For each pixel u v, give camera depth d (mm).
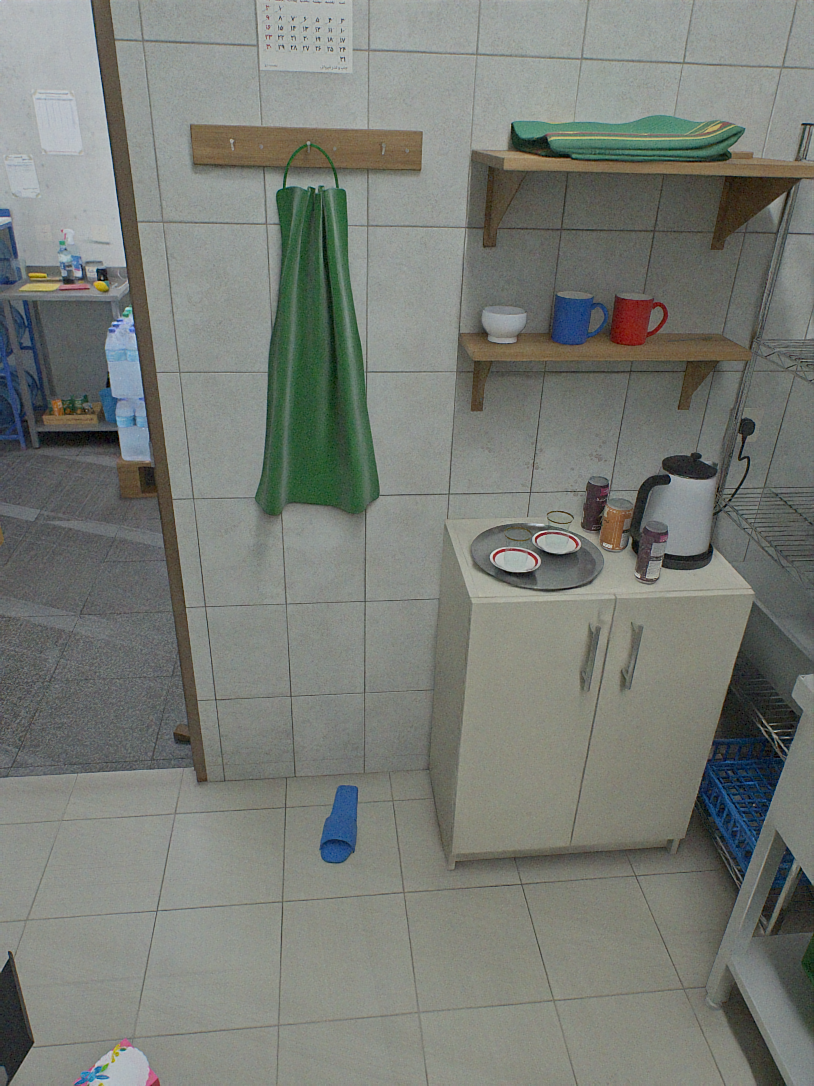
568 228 1646
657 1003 1752
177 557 1924
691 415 1884
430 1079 1600
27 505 3814
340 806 2198
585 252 1674
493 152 1447
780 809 1418
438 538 1974
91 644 2852
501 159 1316
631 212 1644
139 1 1385
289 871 2027
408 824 2172
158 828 2136
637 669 1757
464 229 1625
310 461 1819
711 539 2017
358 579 2007
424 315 1702
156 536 3578
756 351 1781
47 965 1788
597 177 1604
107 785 2264
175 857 2055
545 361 1782
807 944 1669
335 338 1626
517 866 2062
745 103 1567
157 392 1723
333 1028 1684
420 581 2030
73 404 4573
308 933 1876
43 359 4625
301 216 1496
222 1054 1631
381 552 1976
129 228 1560
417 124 1523
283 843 2104
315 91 1478
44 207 4300
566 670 1737
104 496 3927
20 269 4405
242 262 1611
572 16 1464
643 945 1874
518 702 1767
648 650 1734
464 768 1848
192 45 1423
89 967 1787
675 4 1472
